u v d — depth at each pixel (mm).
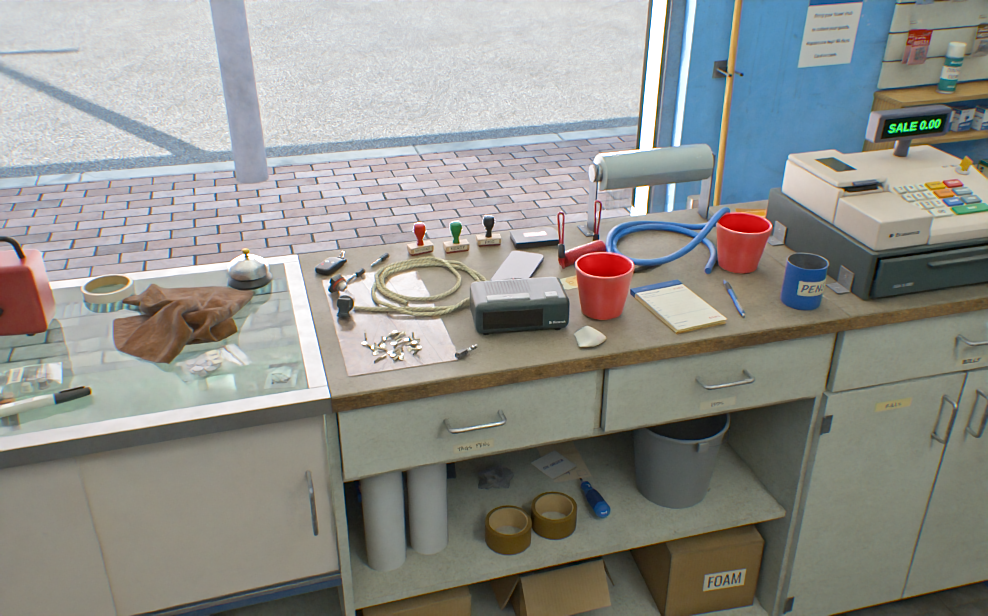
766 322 1644
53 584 1485
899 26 3253
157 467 1452
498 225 4319
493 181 4841
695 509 1955
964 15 3311
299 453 1518
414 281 1776
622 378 1603
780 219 1941
